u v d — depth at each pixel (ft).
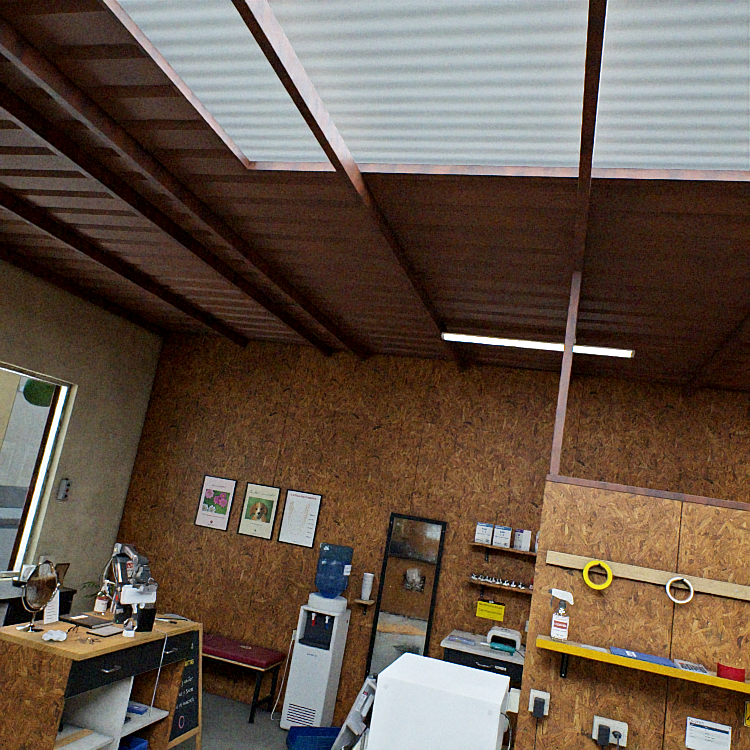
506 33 5.910
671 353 13.970
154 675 12.374
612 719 8.286
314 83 7.115
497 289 11.901
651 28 5.571
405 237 10.288
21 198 11.425
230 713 16.511
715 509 8.524
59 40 6.791
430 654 16.555
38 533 16.617
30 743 9.245
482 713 6.792
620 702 8.306
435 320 13.742
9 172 10.511
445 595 16.783
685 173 7.388
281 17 6.195
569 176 7.727
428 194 8.754
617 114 6.769
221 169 9.052
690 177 7.364
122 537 19.465
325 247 11.286
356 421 18.435
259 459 18.920
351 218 9.926
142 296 16.820
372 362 18.711
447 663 8.210
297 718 15.905
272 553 18.190
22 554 16.465
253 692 17.462
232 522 18.695
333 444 18.454
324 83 7.086
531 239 9.589
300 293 14.125
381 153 8.314
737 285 9.963
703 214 8.221
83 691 9.587
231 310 16.696
